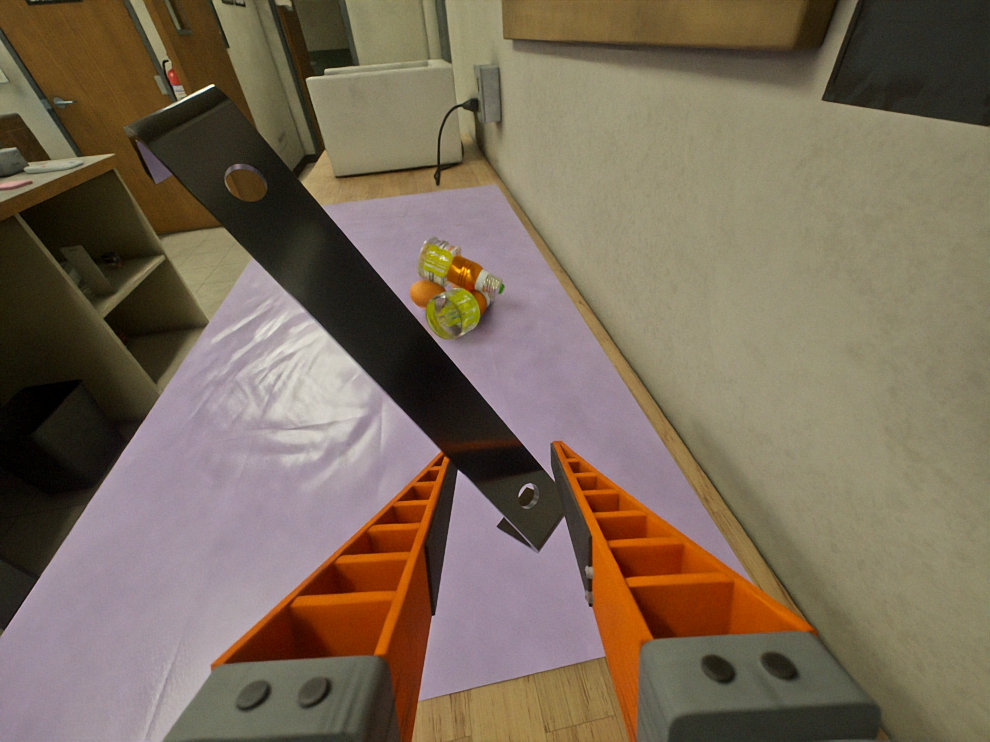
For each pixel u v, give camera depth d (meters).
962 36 0.073
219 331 0.599
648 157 0.376
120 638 0.290
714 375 0.334
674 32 0.284
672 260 0.366
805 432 0.253
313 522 0.351
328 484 0.380
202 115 0.112
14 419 1.493
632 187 0.415
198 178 0.112
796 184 0.231
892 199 0.184
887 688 0.227
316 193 1.114
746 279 0.281
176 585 0.317
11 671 0.279
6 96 2.971
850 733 0.058
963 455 0.174
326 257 0.129
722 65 0.270
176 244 3.497
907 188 0.178
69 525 1.442
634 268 0.440
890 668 0.224
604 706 0.245
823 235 0.220
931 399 0.182
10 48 2.822
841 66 0.094
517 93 0.797
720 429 0.338
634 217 0.421
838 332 0.221
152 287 2.054
